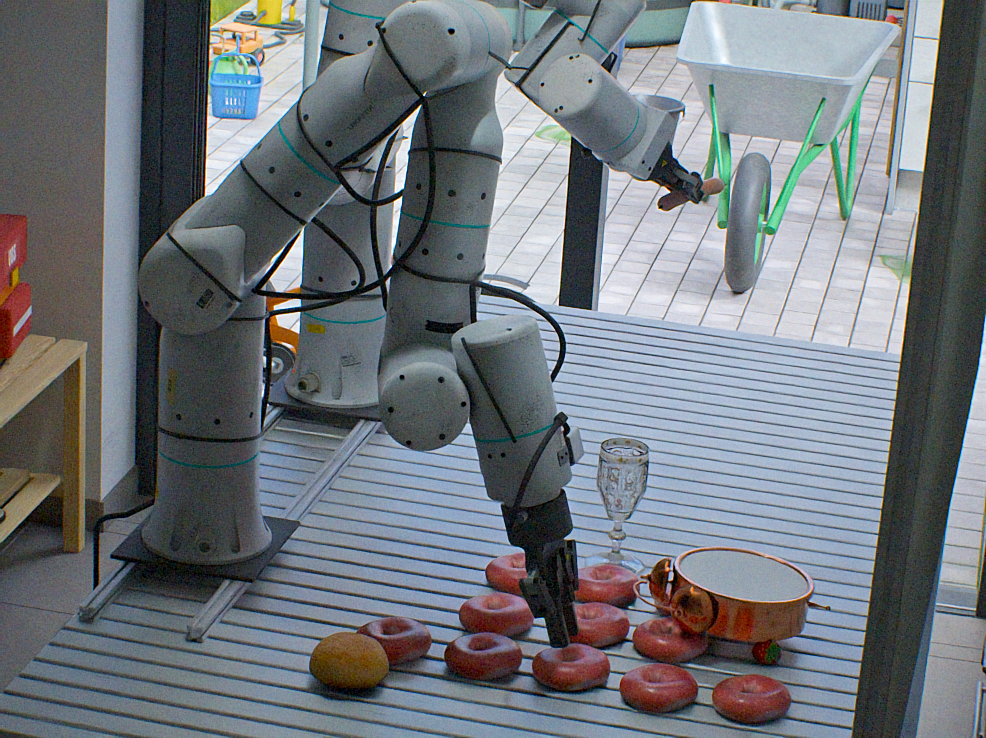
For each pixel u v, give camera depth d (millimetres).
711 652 3004
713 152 7711
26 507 5014
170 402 3040
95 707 2777
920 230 2290
